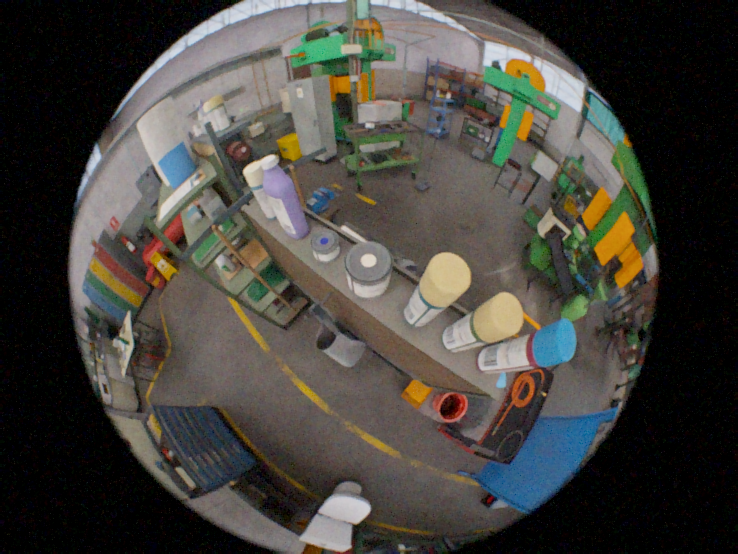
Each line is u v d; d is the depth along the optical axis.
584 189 2.649
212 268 2.236
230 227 0.820
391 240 2.370
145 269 1.995
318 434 1.270
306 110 2.445
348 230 1.338
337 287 0.441
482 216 2.623
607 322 1.211
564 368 1.252
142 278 1.780
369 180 3.062
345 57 1.745
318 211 1.399
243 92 1.918
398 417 1.361
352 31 1.018
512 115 2.329
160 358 1.421
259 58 1.459
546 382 0.735
